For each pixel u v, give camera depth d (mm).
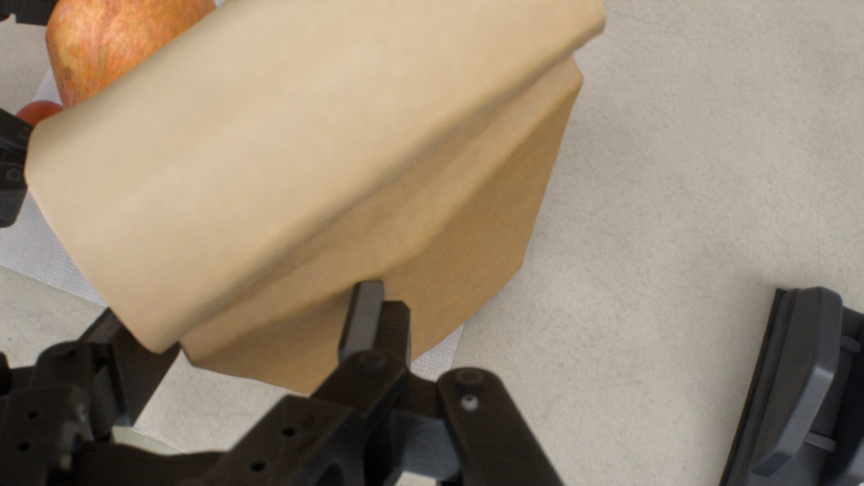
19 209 219
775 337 314
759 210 345
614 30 374
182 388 329
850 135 356
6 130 213
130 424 144
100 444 106
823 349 267
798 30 374
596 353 329
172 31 240
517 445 106
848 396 291
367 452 130
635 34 374
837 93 363
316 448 97
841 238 340
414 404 125
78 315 340
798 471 290
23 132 216
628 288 337
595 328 332
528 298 337
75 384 111
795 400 269
